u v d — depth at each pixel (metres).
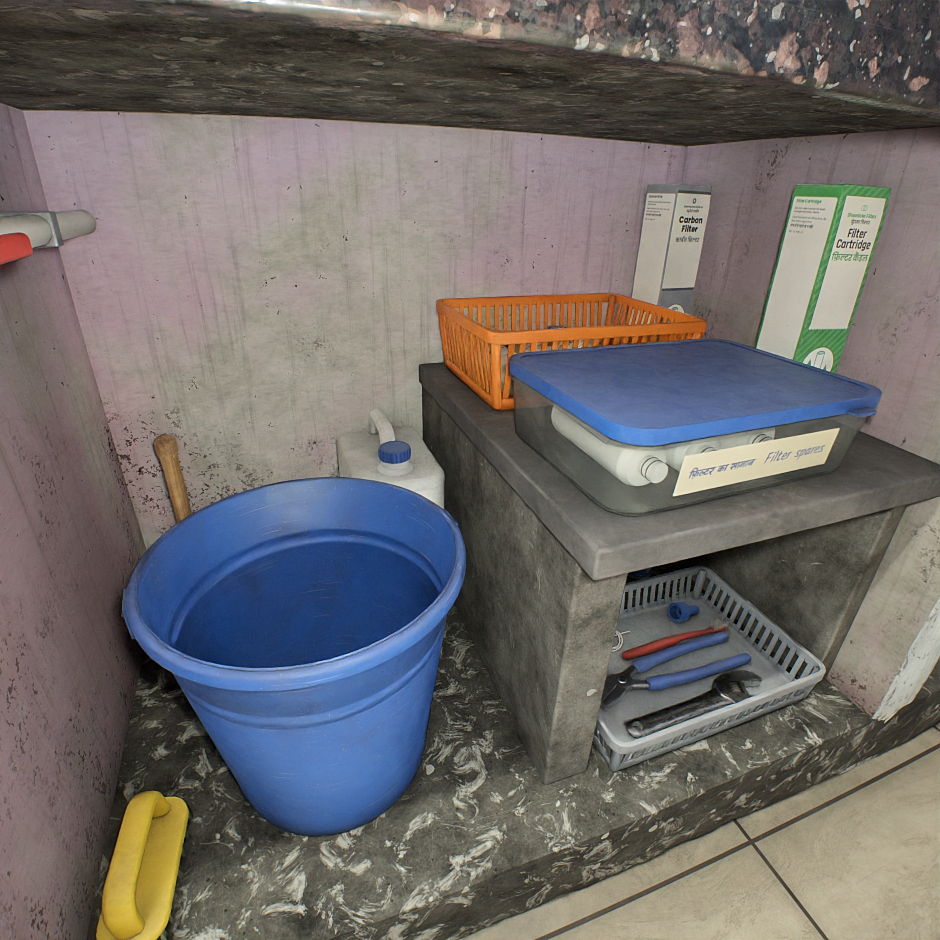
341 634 0.683
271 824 0.534
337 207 0.702
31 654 0.436
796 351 0.594
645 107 0.506
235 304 0.712
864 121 0.508
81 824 0.470
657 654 0.728
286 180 0.668
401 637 0.396
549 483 0.489
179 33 0.296
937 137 0.507
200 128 0.614
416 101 0.514
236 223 0.670
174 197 0.635
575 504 0.457
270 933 0.450
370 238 0.733
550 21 0.182
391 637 0.396
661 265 0.789
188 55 0.345
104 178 0.604
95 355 0.680
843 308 0.580
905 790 0.692
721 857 0.621
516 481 0.524
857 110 0.457
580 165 0.787
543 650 0.529
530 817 0.548
